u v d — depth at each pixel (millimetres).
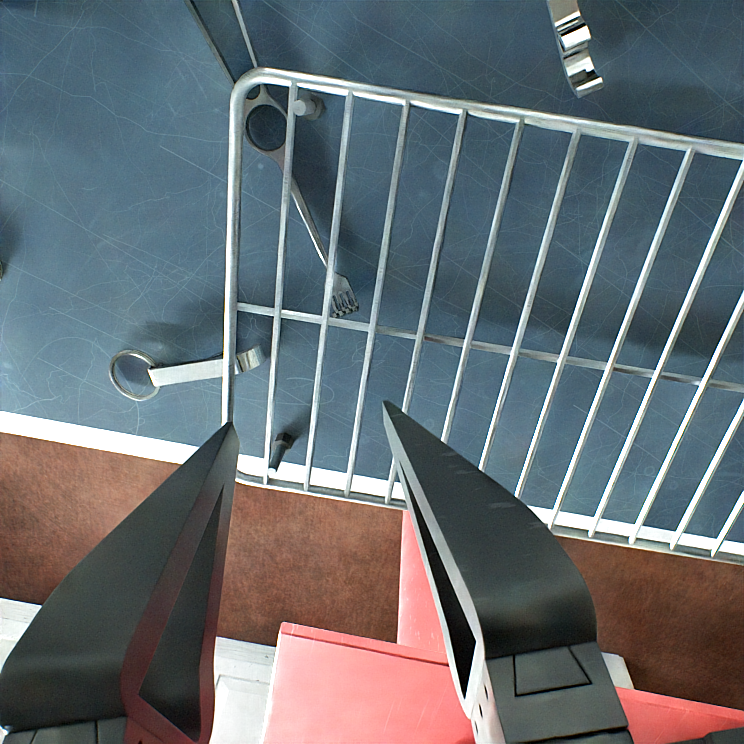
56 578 1633
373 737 516
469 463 124
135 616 94
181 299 284
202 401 310
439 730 504
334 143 246
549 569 94
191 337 293
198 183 258
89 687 86
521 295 270
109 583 101
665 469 272
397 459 149
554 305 271
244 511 1467
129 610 96
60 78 243
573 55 221
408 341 285
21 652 89
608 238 255
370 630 1630
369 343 254
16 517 1538
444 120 239
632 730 484
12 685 86
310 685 489
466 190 251
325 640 464
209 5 227
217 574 135
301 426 312
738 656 1566
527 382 290
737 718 471
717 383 254
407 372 293
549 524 293
